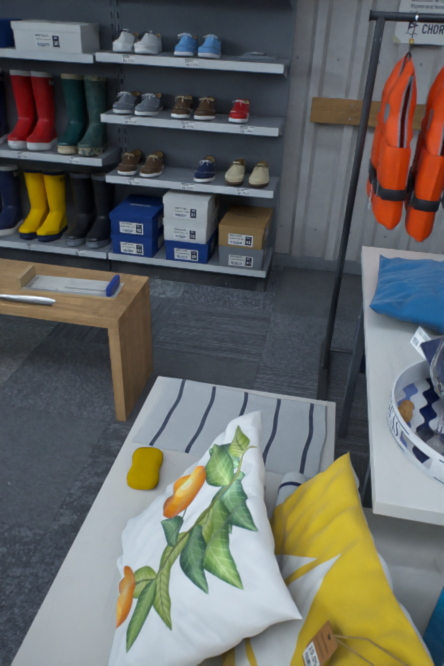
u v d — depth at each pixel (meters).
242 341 2.557
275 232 3.132
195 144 2.964
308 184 3.023
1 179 3.105
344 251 2.029
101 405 2.125
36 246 3.078
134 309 1.970
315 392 2.247
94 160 2.803
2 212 3.189
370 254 1.631
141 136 2.998
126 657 0.887
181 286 3.013
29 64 2.952
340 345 2.560
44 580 1.492
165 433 1.493
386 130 1.671
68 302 1.900
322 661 0.730
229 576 0.817
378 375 1.105
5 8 2.794
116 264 3.078
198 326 2.657
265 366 2.391
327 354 2.275
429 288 1.235
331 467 0.973
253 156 2.938
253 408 1.598
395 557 0.986
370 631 0.713
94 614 1.059
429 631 0.770
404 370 1.033
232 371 2.350
